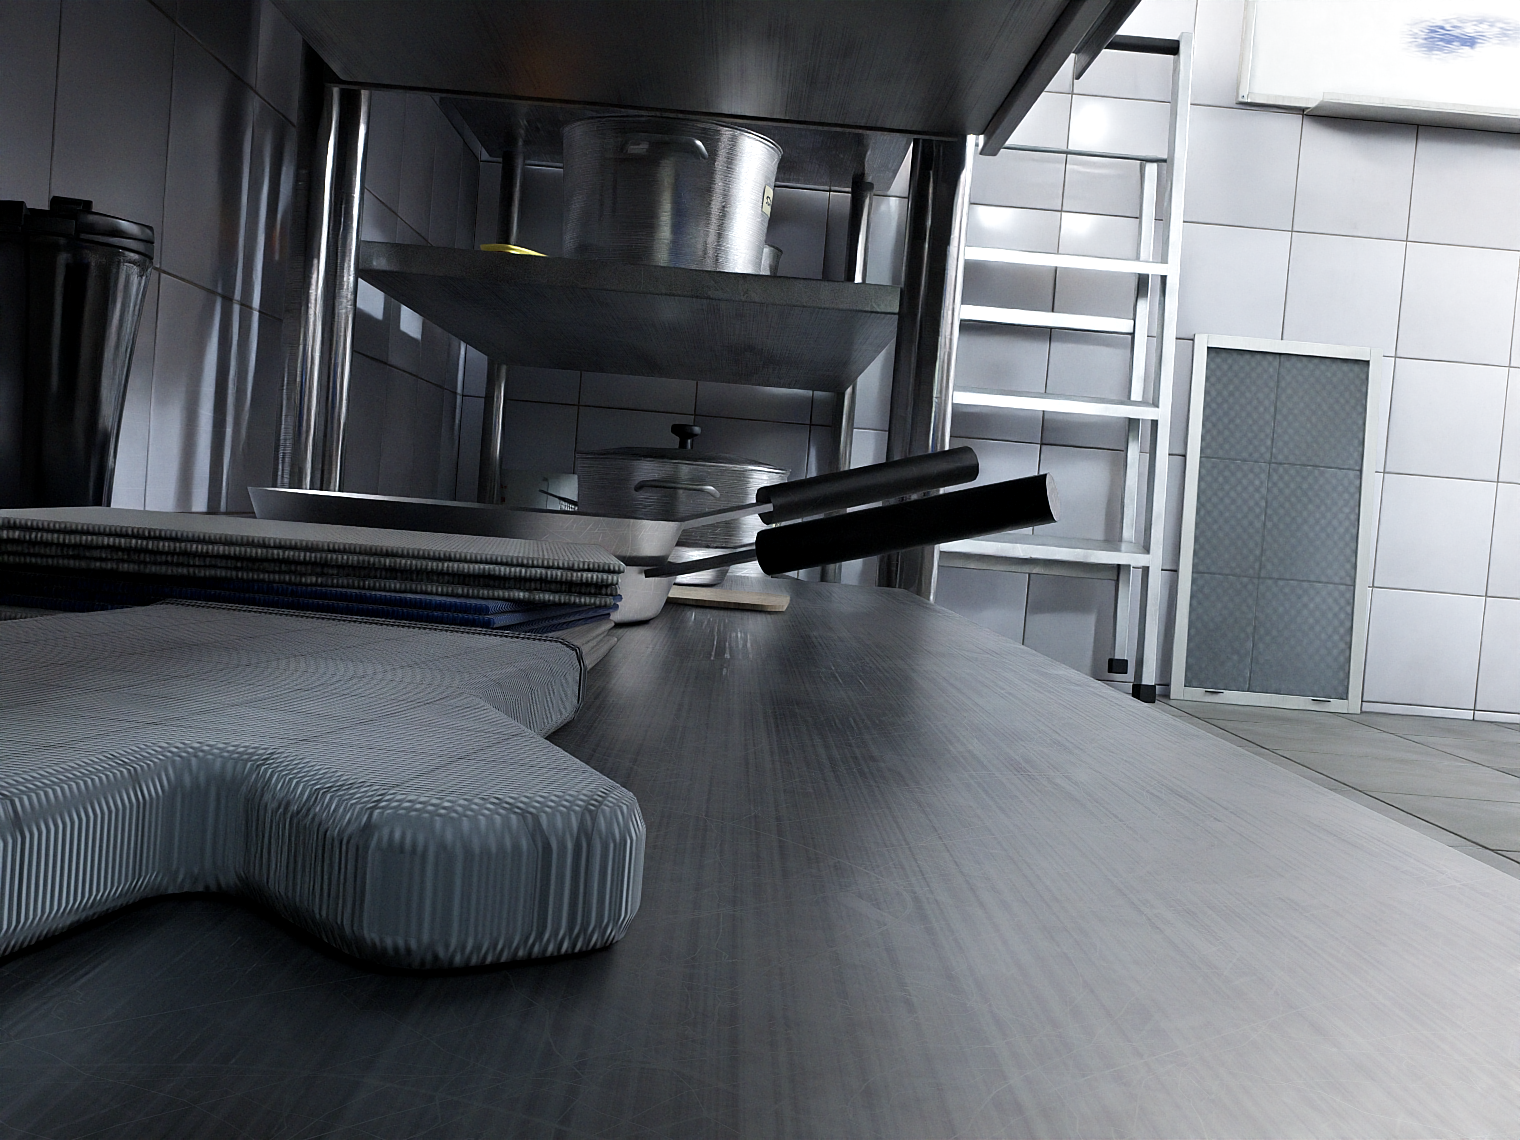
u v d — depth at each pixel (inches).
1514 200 102.05
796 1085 6.32
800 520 102.21
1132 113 101.41
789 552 27.16
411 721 9.64
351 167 58.55
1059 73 101.22
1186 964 8.64
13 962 7.04
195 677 10.83
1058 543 96.66
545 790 7.76
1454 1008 8.21
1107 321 100.10
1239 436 102.43
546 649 14.86
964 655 28.45
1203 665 103.04
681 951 8.08
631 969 7.70
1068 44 41.36
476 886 7.23
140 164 46.17
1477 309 102.32
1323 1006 8.04
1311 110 100.53
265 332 59.34
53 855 7.09
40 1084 5.70
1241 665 103.09
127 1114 5.51
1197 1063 6.99
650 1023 6.92
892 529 26.35
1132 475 99.21
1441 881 11.50
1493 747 88.43
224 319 54.62
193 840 8.14
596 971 7.62
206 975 7.08
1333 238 101.97
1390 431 102.58
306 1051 6.25
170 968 7.14
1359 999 8.23
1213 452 101.59
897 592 52.06
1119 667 98.22
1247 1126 6.28
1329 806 14.56
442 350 93.79
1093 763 16.09
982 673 25.17
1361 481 101.66
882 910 9.28
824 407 101.91
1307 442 101.76
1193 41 101.33
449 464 99.05
